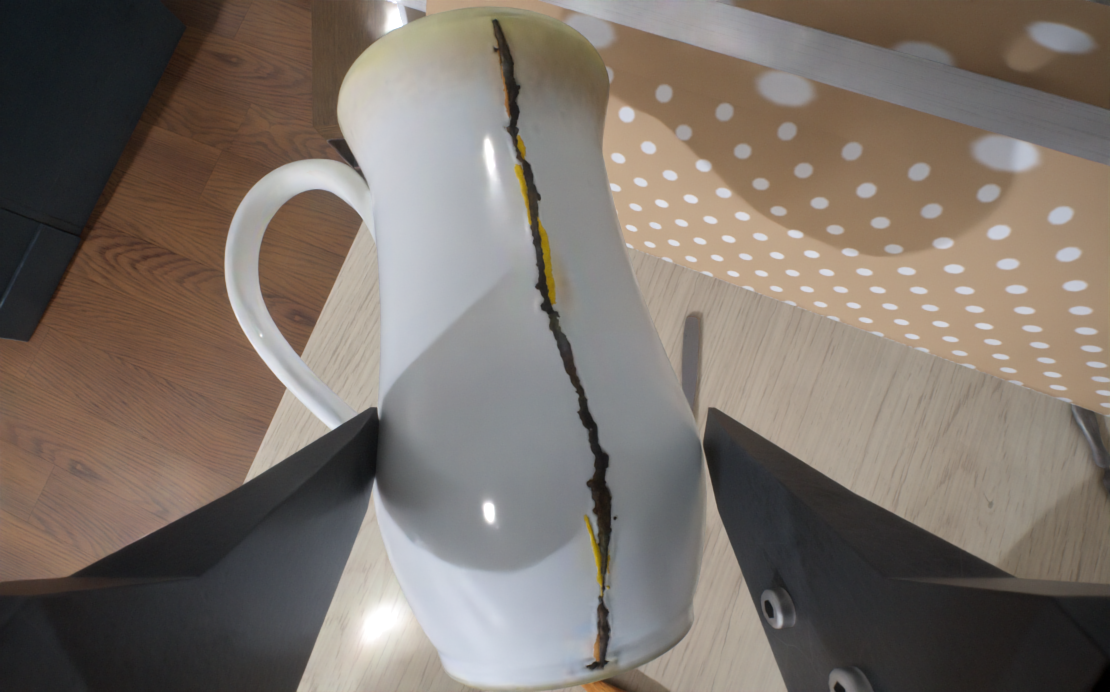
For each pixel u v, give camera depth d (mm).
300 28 1295
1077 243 197
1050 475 330
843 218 225
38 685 50
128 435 1185
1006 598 54
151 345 1211
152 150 1286
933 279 237
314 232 1213
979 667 57
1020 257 208
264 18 1309
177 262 1235
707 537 344
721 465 115
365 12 769
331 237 1207
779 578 95
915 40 188
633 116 225
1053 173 188
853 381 349
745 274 301
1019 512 328
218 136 1274
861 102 196
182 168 1270
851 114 198
